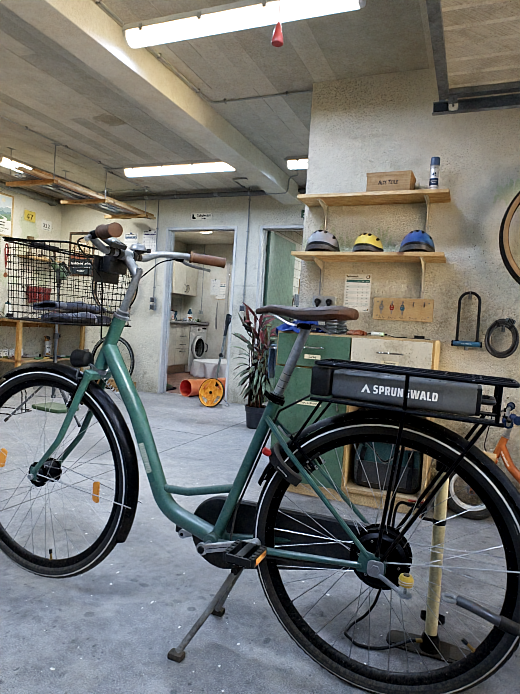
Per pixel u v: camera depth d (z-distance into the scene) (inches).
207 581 71.40
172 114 132.97
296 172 197.88
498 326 108.14
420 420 49.07
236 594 68.44
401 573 46.44
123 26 104.85
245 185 221.00
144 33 102.76
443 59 81.51
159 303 247.88
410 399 47.63
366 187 112.51
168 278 248.53
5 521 87.37
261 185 195.15
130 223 253.79
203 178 214.19
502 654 46.38
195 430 169.70
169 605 64.81
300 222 220.57
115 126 161.73
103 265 61.73
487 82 90.64
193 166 190.75
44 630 58.14
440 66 83.68
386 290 118.80
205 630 60.03
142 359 251.88
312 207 125.37
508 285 109.21
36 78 131.82
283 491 54.79
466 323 112.45
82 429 67.26
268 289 233.99
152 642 57.19
